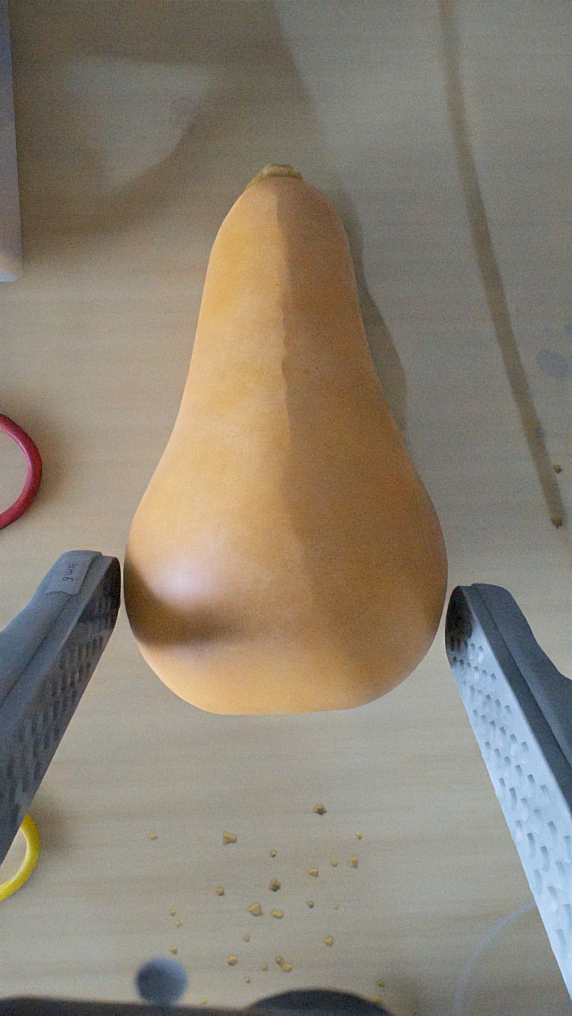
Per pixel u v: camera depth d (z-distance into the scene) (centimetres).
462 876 18.8
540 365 17.7
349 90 17.1
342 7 16.9
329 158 17.2
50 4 16.8
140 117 17.0
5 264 15.8
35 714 9.5
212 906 18.7
